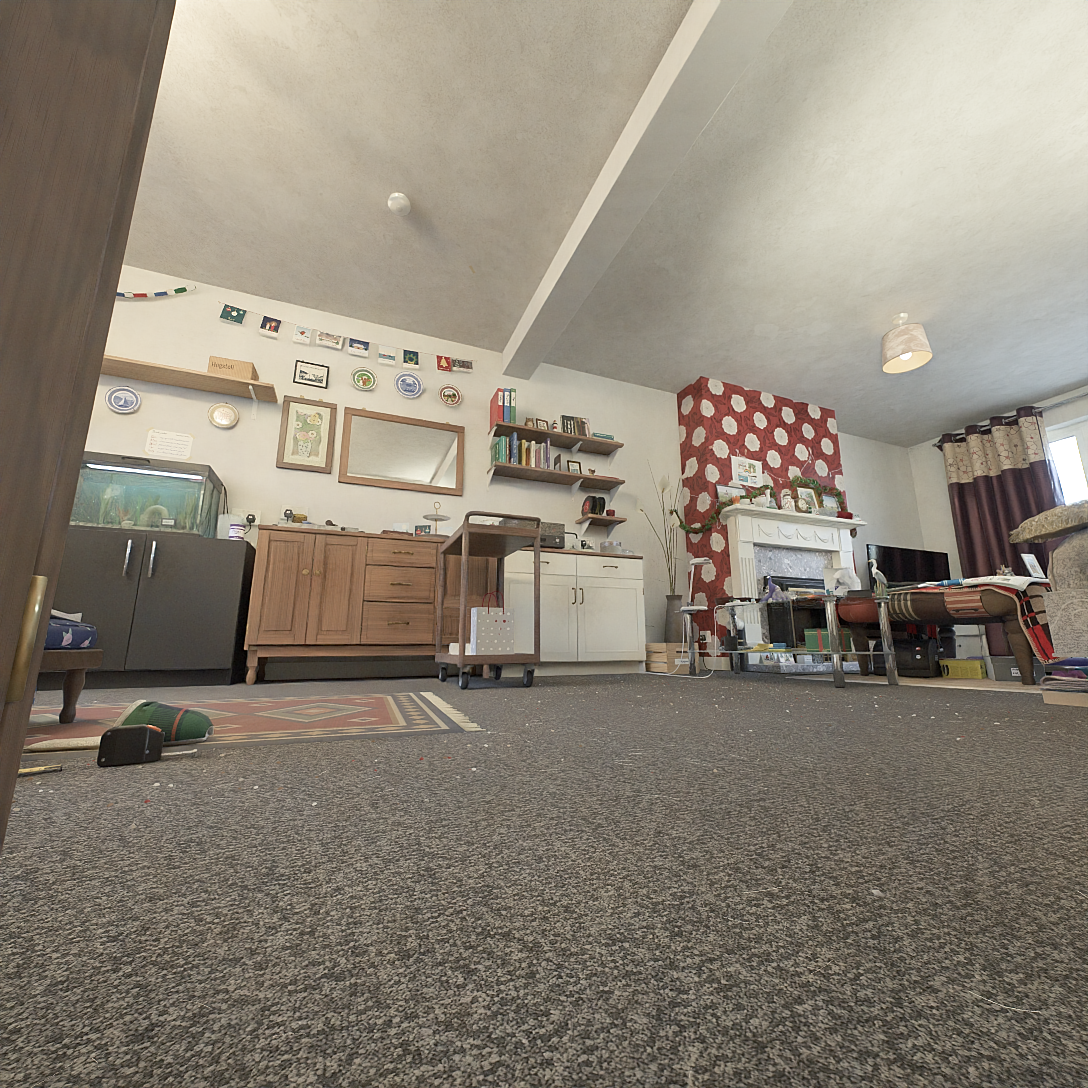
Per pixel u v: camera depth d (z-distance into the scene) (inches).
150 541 91.08
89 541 87.60
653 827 19.83
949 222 101.79
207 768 29.65
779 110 80.34
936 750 34.01
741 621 139.55
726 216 100.19
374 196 95.48
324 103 79.09
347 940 12.29
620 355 148.15
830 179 92.29
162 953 11.79
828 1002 10.11
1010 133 84.08
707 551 150.10
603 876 15.64
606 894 14.51
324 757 32.48
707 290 121.10
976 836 18.80
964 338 140.45
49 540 7.21
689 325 134.34
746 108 80.02
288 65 73.89
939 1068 8.53
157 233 103.87
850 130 83.50
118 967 11.28
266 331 120.25
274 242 106.28
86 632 46.66
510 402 135.32
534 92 77.61
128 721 34.92
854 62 73.75
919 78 75.86
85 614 85.45
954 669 102.91
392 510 125.29
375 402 128.98
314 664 111.26
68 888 14.98
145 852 17.58
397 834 19.18
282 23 68.91
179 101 78.73
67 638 44.01
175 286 115.69
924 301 125.23
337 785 25.95
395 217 100.17
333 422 122.95
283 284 118.63
